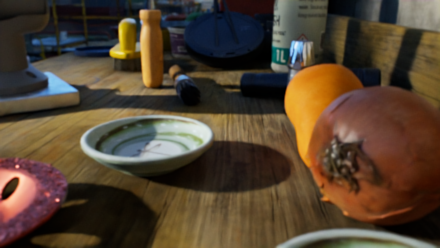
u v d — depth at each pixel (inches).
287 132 14.04
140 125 12.58
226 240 7.69
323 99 11.48
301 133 11.00
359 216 7.71
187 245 7.53
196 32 28.60
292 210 8.81
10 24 16.36
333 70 12.24
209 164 11.25
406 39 16.57
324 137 7.88
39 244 7.52
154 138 12.27
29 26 16.99
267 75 18.72
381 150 6.91
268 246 7.51
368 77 16.82
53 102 16.64
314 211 8.78
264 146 12.68
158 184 10.01
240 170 10.87
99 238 7.73
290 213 8.69
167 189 9.75
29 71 17.47
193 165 11.18
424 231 8.04
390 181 6.88
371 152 7.00
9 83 16.28
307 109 11.46
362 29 22.93
